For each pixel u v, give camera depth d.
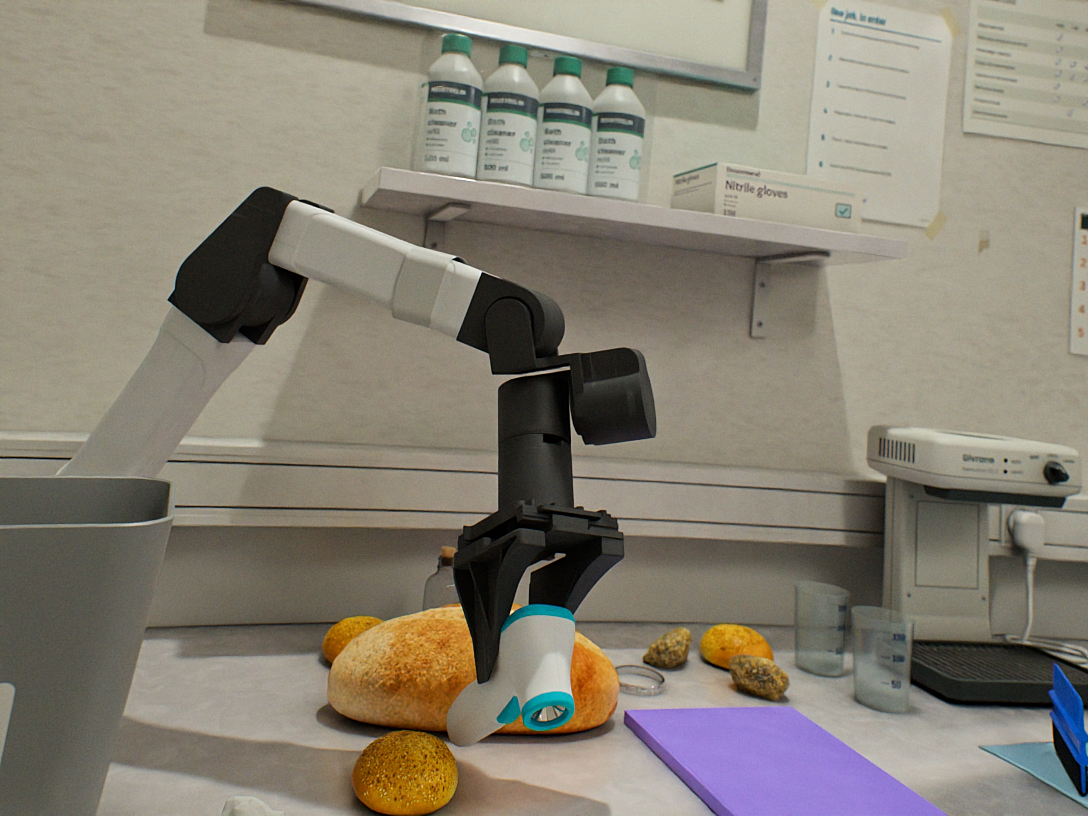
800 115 1.314
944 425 1.350
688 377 1.240
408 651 0.810
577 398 0.728
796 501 1.199
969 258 1.380
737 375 1.261
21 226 1.025
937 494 1.099
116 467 0.820
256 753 0.752
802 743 0.839
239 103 1.095
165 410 0.816
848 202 1.170
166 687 0.870
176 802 0.675
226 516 1.000
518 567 0.669
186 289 0.800
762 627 1.223
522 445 0.722
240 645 0.987
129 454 0.819
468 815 0.681
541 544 0.656
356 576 1.089
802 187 1.148
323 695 0.871
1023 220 1.411
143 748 0.752
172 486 0.675
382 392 1.121
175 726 0.792
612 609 1.176
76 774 0.546
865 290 1.327
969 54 1.400
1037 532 1.270
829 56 1.332
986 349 1.378
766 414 1.270
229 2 1.100
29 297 1.022
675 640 1.024
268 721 0.810
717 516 1.166
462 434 1.146
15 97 1.031
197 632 1.020
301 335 1.098
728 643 1.042
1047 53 1.440
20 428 1.013
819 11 1.333
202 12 1.090
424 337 1.140
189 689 0.868
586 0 1.221
